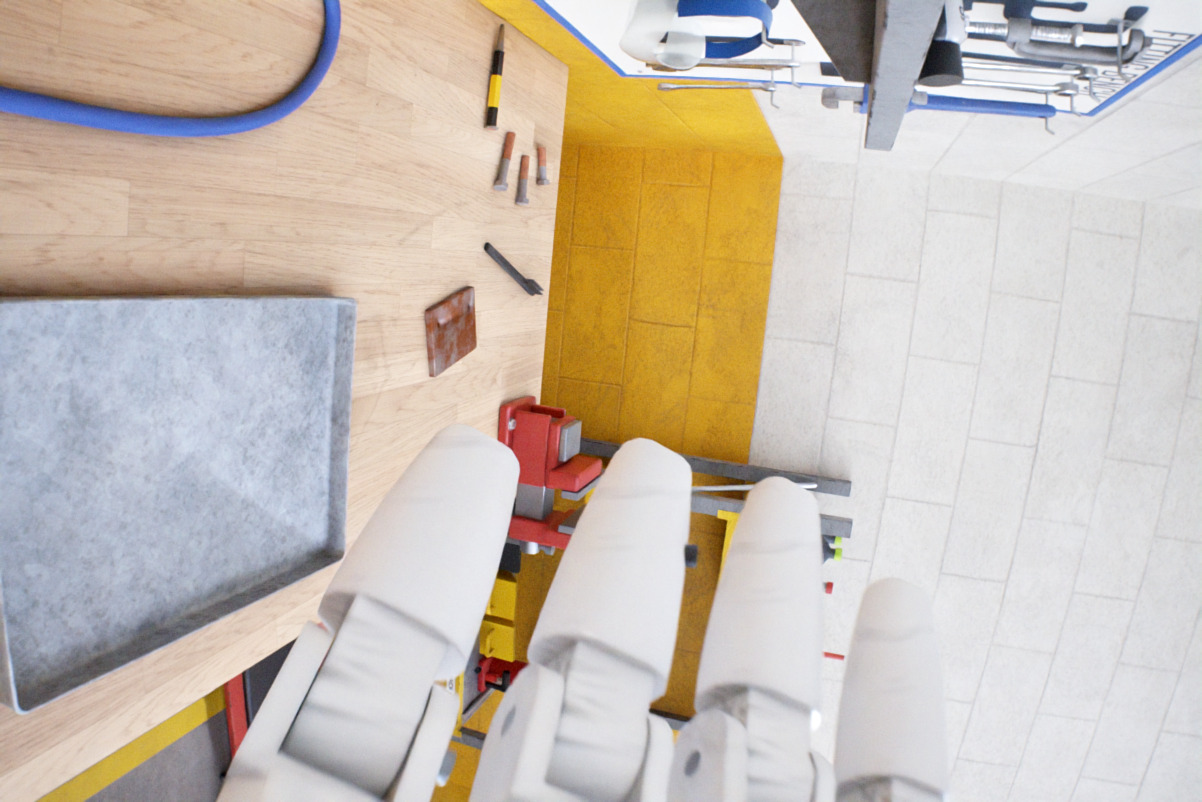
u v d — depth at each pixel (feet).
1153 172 4.580
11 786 1.496
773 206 6.848
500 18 3.338
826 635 7.239
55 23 1.389
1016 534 6.530
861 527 6.995
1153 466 6.038
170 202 1.806
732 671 0.258
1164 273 5.799
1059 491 6.354
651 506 0.276
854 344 6.793
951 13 1.387
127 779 5.225
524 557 8.165
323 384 2.543
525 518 4.139
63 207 1.507
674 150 7.058
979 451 6.553
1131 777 6.396
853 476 6.957
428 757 0.180
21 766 1.521
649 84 4.489
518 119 3.700
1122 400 6.067
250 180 2.071
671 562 0.264
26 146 1.390
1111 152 4.272
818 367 6.926
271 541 2.376
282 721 0.167
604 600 0.241
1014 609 6.615
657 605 0.248
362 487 2.875
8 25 1.293
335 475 2.615
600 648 0.233
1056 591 6.464
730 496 7.360
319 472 2.586
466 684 7.229
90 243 1.595
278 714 0.168
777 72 3.637
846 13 1.607
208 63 1.830
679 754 0.253
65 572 1.619
